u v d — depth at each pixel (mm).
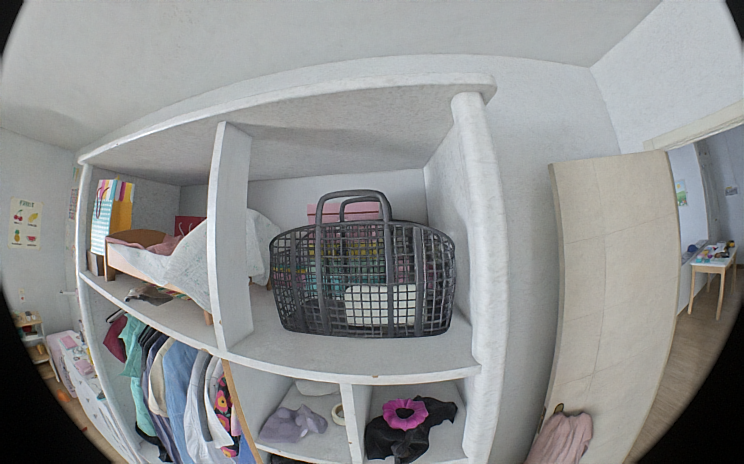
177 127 272
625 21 427
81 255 271
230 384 191
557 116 745
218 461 153
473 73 237
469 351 215
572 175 547
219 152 271
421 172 712
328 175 736
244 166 330
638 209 438
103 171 404
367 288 332
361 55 852
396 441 184
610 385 296
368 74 851
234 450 173
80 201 300
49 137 672
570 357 405
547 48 727
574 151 704
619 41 540
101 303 301
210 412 207
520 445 398
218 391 245
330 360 222
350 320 314
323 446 179
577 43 647
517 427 441
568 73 789
